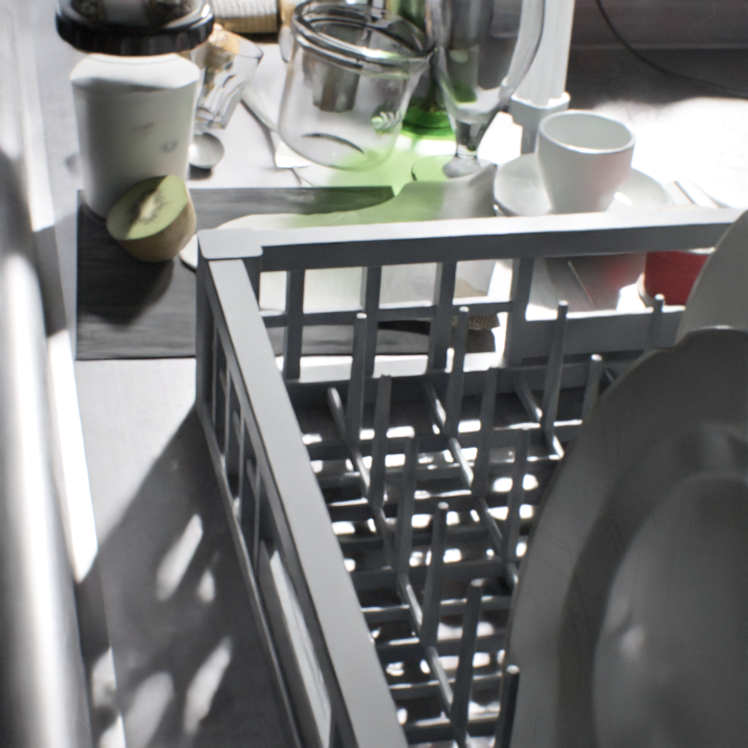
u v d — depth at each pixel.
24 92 1.282
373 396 0.969
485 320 1.043
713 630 0.619
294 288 0.929
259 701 0.771
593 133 1.163
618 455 0.684
